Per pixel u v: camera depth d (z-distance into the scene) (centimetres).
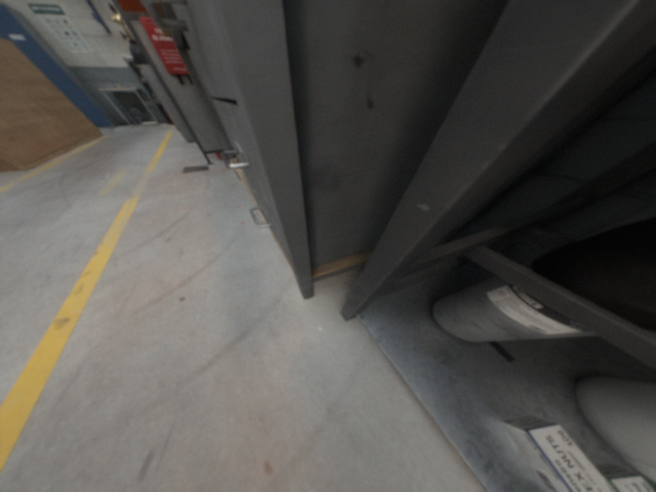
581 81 6.2
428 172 11.4
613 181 32.5
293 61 13.8
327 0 12.0
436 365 38.5
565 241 27.3
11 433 38.1
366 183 28.5
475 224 63.0
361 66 15.7
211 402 41.6
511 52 6.6
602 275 18.4
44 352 50.1
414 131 23.6
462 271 58.3
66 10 292.2
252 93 12.0
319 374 45.5
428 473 33.6
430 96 20.4
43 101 228.3
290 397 42.1
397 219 15.8
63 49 318.7
